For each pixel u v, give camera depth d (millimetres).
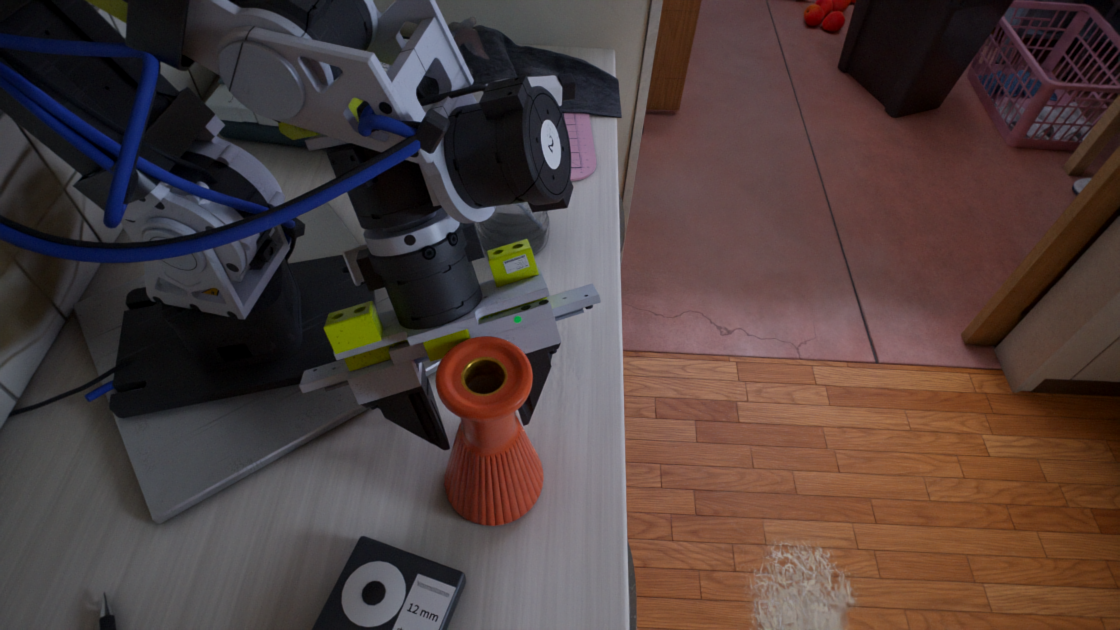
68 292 597
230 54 310
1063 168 2124
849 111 2275
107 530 487
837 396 1576
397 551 467
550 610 464
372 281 420
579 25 926
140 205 418
